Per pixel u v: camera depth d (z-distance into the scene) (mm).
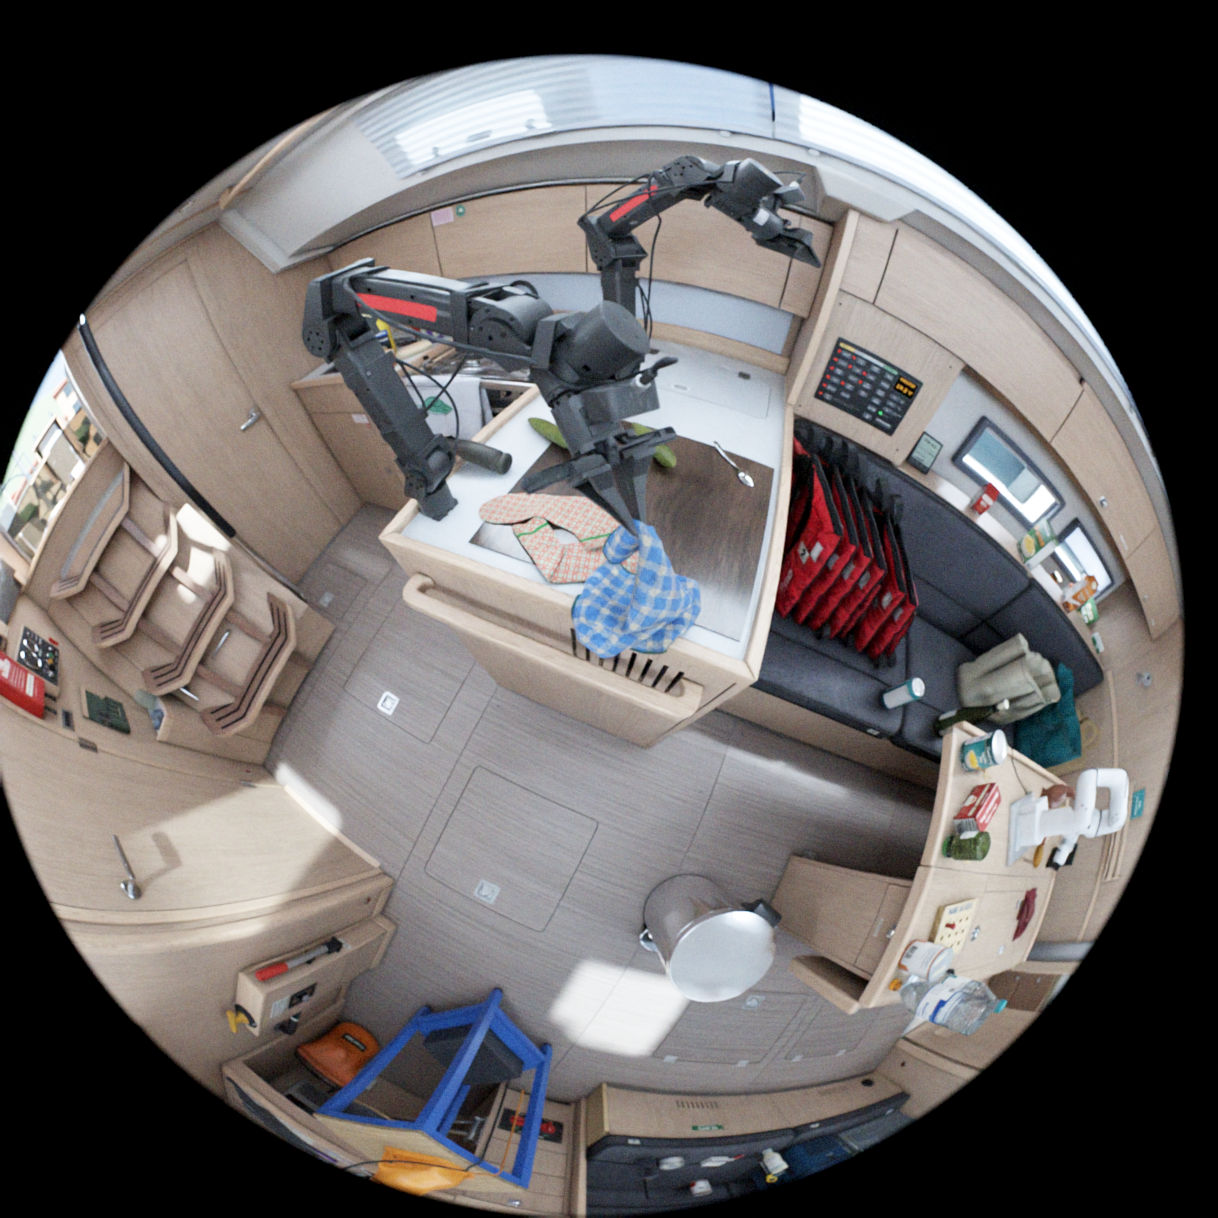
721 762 1234
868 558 552
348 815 1138
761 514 561
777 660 918
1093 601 452
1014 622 701
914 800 1088
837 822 1097
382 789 1192
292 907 541
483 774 1229
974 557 684
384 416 369
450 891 1036
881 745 947
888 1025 515
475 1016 701
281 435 1111
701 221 456
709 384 782
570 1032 769
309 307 194
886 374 507
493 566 499
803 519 833
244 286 445
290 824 928
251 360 743
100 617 495
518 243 657
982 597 751
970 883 374
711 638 468
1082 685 509
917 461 717
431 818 1154
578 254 668
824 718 973
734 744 1261
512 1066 548
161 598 746
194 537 835
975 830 389
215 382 650
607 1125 341
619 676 516
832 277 364
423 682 1379
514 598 524
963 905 338
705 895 813
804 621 968
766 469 617
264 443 1052
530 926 988
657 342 923
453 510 574
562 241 631
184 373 484
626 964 915
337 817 1130
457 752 1263
